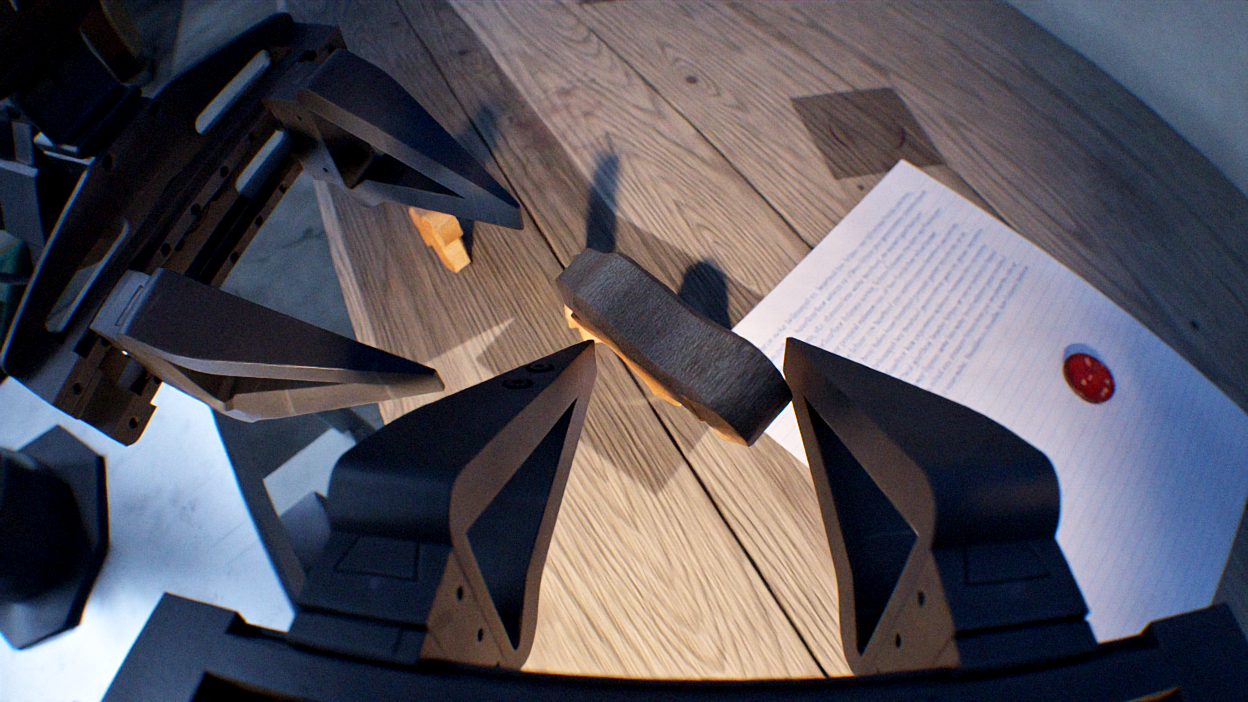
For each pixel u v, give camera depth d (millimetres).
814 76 462
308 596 67
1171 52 402
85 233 125
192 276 155
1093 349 317
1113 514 267
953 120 427
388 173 177
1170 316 324
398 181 174
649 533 294
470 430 89
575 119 453
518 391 107
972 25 498
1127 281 341
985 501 66
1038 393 308
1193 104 406
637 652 264
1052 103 435
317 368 125
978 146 411
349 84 152
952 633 59
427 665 63
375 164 187
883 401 94
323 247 1424
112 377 146
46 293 116
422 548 74
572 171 423
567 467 127
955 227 372
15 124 126
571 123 451
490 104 474
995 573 63
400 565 71
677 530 293
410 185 172
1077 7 473
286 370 124
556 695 58
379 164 181
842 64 469
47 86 113
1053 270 349
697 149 425
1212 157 411
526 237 396
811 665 254
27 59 100
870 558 99
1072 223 368
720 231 385
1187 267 342
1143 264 346
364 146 188
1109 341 319
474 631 80
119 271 127
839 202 390
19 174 129
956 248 363
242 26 2201
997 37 487
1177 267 342
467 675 63
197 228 168
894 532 102
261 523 386
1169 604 236
